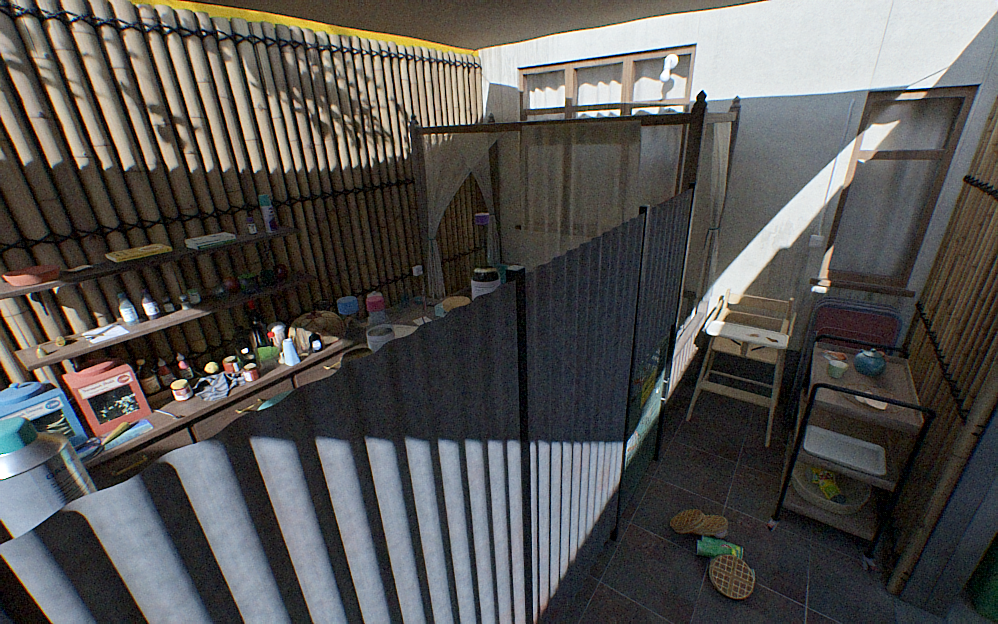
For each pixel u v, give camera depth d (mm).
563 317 1163
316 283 2857
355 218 2997
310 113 2601
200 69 2110
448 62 3387
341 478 649
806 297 2911
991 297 1647
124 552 440
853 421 2315
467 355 846
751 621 1855
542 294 1054
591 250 1251
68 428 1796
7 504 409
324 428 608
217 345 2432
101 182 1913
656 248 1767
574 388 1362
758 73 2645
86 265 1857
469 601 1059
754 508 2388
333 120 2736
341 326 2636
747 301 2952
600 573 2081
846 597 1930
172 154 2086
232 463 506
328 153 2750
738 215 2977
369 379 653
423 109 3290
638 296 1682
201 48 2102
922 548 1803
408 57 3097
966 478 1614
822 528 2255
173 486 467
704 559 2125
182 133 2107
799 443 2030
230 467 504
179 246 2191
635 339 1766
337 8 1782
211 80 2165
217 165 2265
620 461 1989
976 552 1678
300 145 2614
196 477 482
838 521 2073
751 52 2629
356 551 710
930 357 2143
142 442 1832
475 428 921
